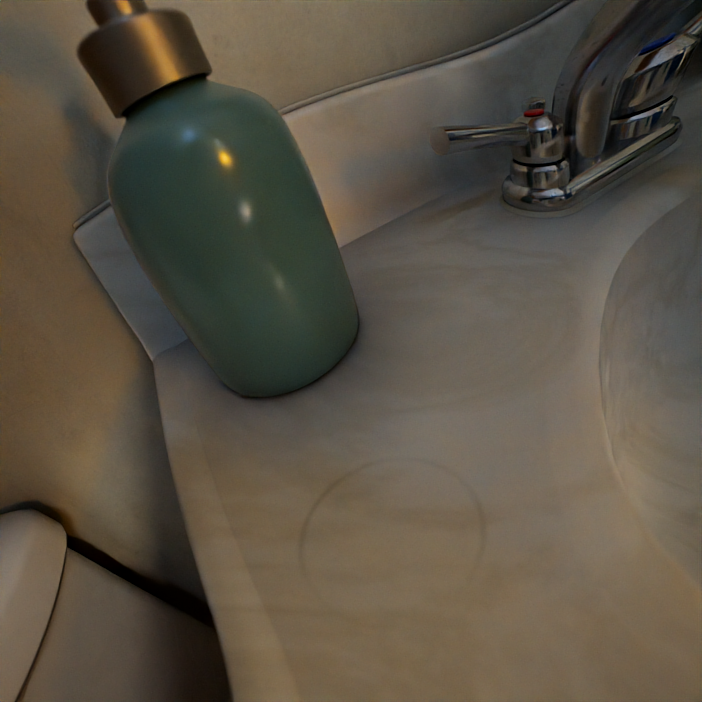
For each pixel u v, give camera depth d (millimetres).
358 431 138
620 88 206
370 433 136
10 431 224
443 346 155
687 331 223
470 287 176
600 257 163
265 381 155
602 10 169
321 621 91
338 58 211
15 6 149
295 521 119
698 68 306
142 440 282
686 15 298
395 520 109
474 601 83
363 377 157
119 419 264
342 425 143
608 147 215
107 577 268
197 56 102
